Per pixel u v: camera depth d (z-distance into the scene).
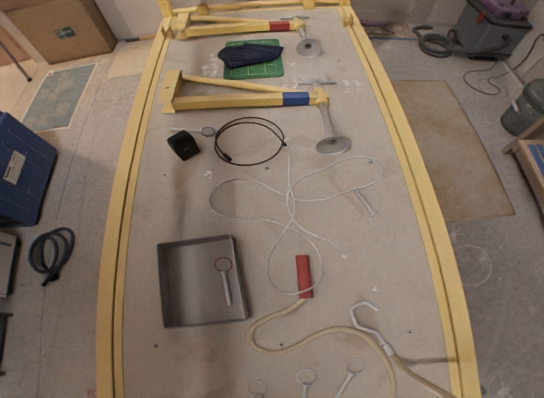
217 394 0.471
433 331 0.512
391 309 0.537
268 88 0.772
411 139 0.717
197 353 0.508
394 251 0.590
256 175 0.681
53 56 2.039
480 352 1.096
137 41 2.180
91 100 1.866
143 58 2.051
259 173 0.684
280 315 0.531
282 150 0.712
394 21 2.194
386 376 0.477
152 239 0.616
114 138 1.694
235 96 0.740
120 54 2.099
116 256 0.599
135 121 0.771
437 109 1.731
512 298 1.198
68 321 1.206
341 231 0.614
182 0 1.906
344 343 0.511
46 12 1.632
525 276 1.242
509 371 1.042
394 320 0.526
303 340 0.508
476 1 1.696
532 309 1.164
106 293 0.561
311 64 0.858
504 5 1.518
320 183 0.667
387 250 0.591
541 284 1.216
